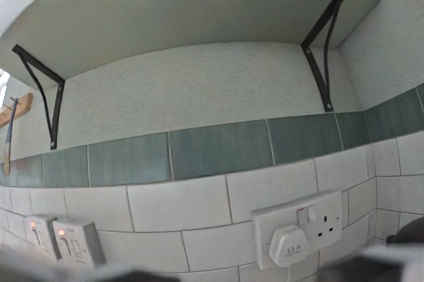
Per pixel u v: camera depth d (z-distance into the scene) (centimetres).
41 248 14.7
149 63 25.7
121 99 24.4
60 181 20.7
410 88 12.5
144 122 23.8
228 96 25.0
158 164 22.2
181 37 23.9
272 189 22.1
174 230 20.7
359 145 24.0
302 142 23.5
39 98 24.0
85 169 21.4
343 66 27.9
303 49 27.2
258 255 18.2
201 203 21.5
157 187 21.6
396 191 16.9
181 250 20.1
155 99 24.5
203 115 24.3
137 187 21.4
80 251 15.8
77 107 23.9
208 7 18.4
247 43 27.1
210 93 25.0
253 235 20.4
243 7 18.8
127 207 20.9
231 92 25.2
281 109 25.0
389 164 19.1
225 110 24.6
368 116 24.0
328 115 24.5
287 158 22.9
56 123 22.7
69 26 13.5
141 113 24.1
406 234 5.2
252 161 22.7
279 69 26.4
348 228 21.2
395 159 17.6
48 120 20.7
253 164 22.6
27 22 7.7
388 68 16.3
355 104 26.3
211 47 26.6
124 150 22.3
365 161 23.4
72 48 17.9
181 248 20.2
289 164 22.9
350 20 17.8
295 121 24.0
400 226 14.1
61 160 21.4
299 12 18.9
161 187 21.6
